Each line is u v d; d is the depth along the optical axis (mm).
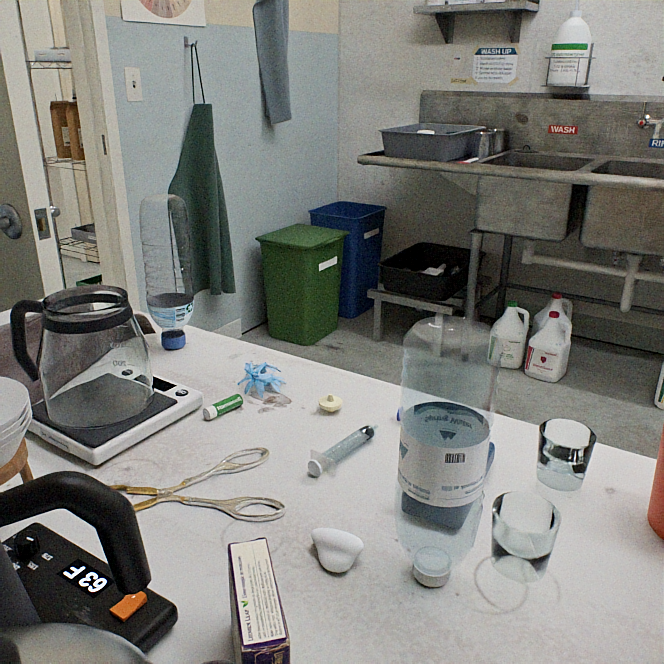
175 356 849
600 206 2346
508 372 2795
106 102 2194
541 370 2704
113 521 363
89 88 2191
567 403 2540
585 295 3066
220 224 2691
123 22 2199
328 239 2918
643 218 2280
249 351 864
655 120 2602
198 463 621
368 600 462
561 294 2882
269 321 3109
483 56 2958
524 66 2877
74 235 2787
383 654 420
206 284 2837
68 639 201
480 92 3014
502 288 3171
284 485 589
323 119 3371
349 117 3442
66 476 353
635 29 2600
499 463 623
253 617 359
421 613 452
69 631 204
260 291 3223
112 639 209
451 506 423
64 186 4210
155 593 441
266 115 2927
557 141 2877
